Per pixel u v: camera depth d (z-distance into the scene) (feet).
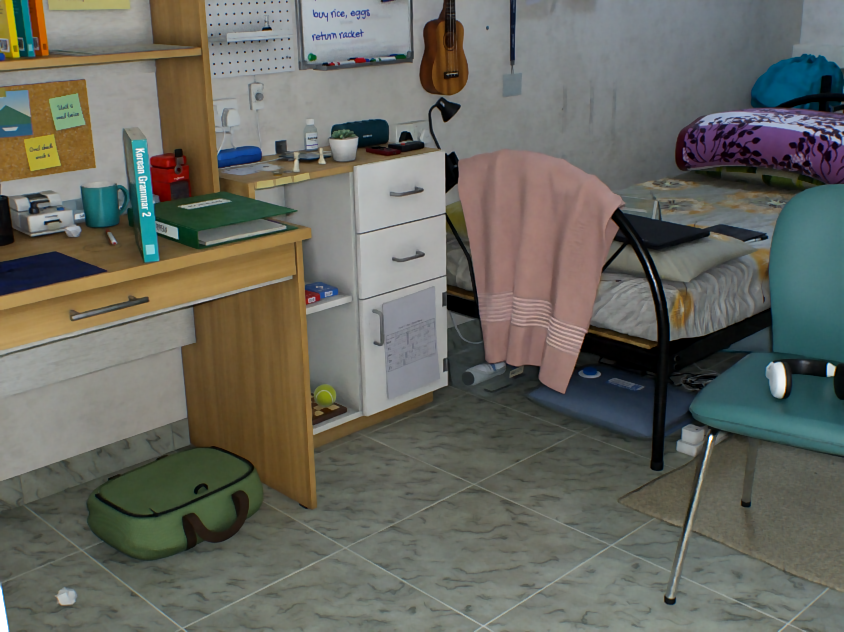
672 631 7.019
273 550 8.095
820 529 8.215
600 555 7.941
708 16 14.623
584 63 12.915
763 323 10.081
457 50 11.005
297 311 8.123
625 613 7.224
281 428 8.683
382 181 9.476
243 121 9.609
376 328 9.818
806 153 12.321
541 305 9.726
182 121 8.711
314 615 7.268
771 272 7.629
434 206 10.015
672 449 9.657
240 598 7.482
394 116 10.899
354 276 9.576
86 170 8.637
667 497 8.735
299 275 8.016
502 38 11.791
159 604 7.429
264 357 8.618
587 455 9.571
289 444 8.651
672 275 9.039
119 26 8.516
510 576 7.689
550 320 9.519
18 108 8.069
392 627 7.118
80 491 9.081
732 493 8.799
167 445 9.754
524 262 9.562
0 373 8.154
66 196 8.563
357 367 9.850
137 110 8.843
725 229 10.889
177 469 8.608
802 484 8.929
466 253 10.391
